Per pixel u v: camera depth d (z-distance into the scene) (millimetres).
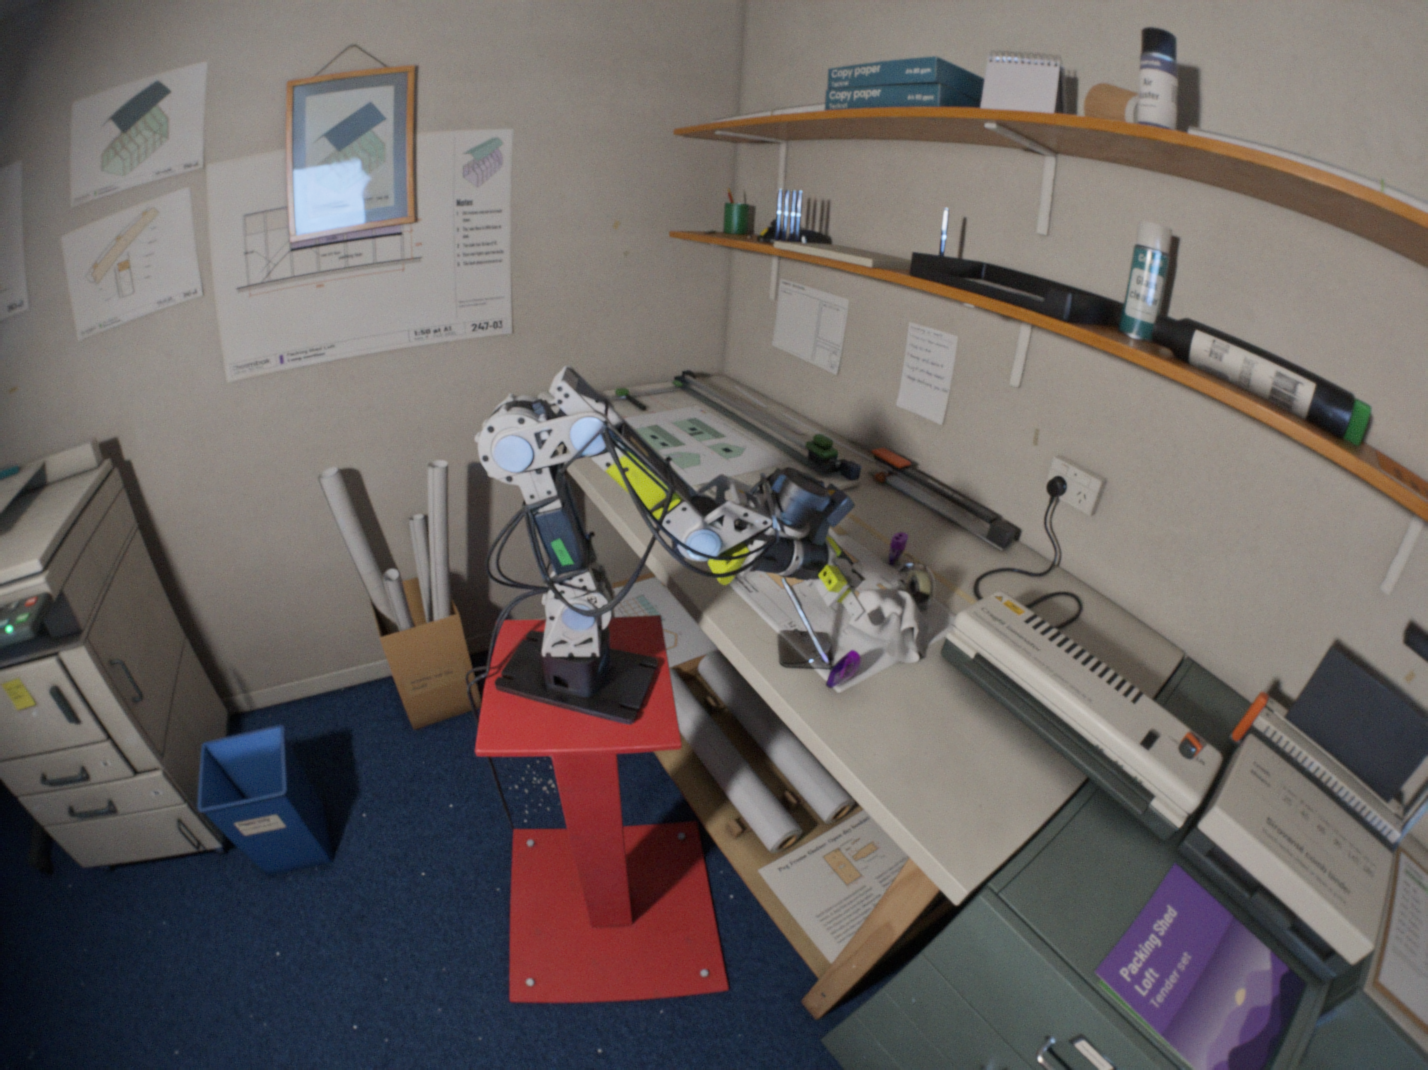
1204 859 462
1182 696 744
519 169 1408
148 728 952
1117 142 605
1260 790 457
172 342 1107
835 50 1212
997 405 1153
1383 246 367
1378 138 300
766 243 1363
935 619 936
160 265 998
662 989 1081
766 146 1561
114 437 1095
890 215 1262
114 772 860
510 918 1218
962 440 1260
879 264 1047
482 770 1621
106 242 873
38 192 669
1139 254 699
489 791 1558
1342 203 339
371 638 1824
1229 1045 256
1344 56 281
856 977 835
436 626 1616
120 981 681
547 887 1301
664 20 1351
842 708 767
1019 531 1169
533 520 657
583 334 1747
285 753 1195
